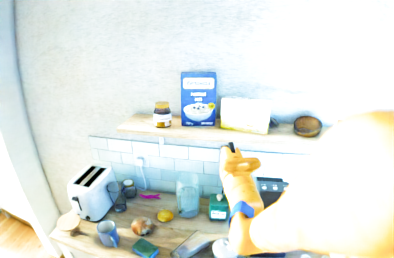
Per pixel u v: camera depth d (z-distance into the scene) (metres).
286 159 0.994
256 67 0.874
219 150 1.032
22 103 1.130
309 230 0.128
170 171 1.120
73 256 0.848
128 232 0.884
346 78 0.819
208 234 0.898
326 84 0.846
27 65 1.043
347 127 0.101
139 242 0.802
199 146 1.048
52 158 1.267
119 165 1.164
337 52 0.789
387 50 0.733
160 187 1.172
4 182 1.506
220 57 0.883
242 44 0.849
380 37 0.722
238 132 0.841
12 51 0.992
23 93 1.121
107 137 1.119
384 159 0.074
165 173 1.130
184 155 1.070
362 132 0.089
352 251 0.087
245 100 0.813
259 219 0.274
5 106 0.996
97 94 1.035
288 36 0.805
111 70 0.977
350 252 0.089
